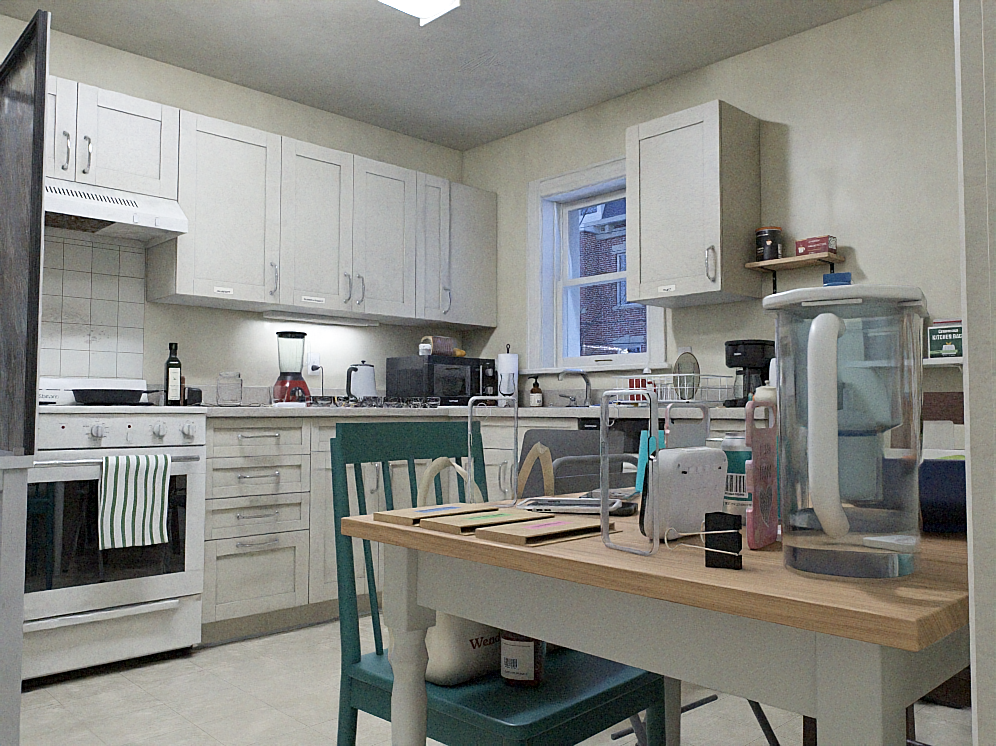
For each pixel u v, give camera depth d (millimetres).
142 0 3026
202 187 3341
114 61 3422
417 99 3981
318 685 2630
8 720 1798
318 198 3722
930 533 994
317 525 3330
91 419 2705
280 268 3567
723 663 757
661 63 3562
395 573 1104
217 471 3050
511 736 1137
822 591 671
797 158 3260
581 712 1229
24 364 1942
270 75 3700
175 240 3267
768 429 910
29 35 1980
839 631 620
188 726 2286
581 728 1263
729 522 769
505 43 3372
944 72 2871
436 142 4617
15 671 1810
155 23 3205
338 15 3137
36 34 1885
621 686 1312
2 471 1806
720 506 1014
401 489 3643
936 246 2870
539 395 4124
